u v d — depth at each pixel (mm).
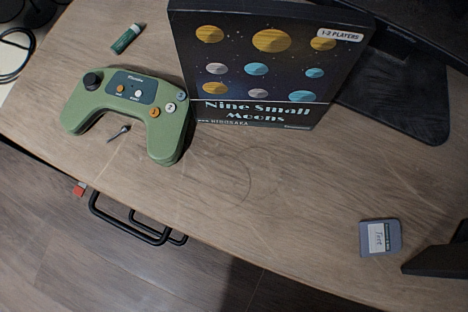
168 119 337
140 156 351
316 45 209
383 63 385
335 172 352
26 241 795
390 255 324
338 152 359
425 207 341
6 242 789
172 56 392
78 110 338
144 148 354
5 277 755
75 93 344
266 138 362
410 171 354
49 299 748
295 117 331
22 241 794
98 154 351
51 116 363
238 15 186
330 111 375
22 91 374
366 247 320
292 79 257
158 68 386
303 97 286
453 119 378
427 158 360
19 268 768
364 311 769
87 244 805
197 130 363
